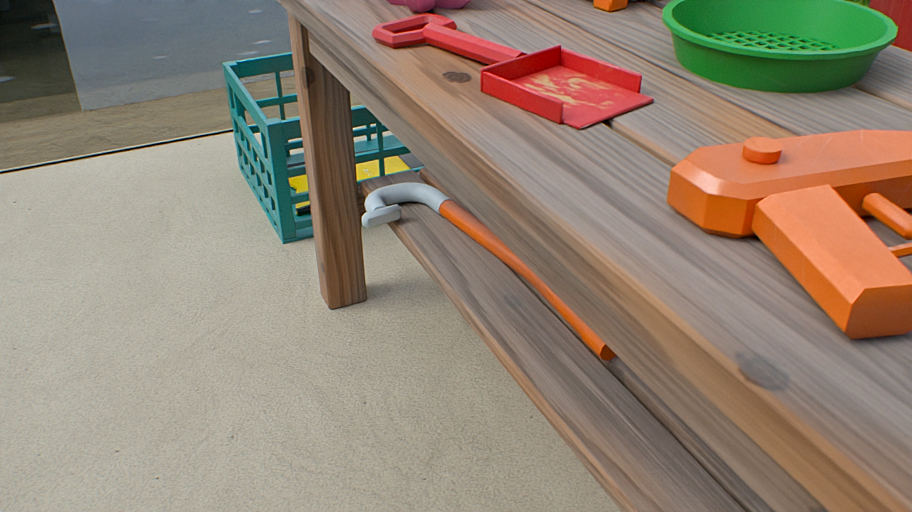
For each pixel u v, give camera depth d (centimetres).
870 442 31.4
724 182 42.6
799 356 35.7
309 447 94.0
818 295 37.3
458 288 88.0
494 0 83.0
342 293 115.6
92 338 111.5
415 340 110.3
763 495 40.1
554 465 91.3
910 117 57.1
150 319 114.9
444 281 89.3
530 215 48.8
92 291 120.9
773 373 34.8
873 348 36.1
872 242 37.9
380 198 100.7
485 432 95.7
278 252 129.3
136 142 169.7
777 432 33.5
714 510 62.7
